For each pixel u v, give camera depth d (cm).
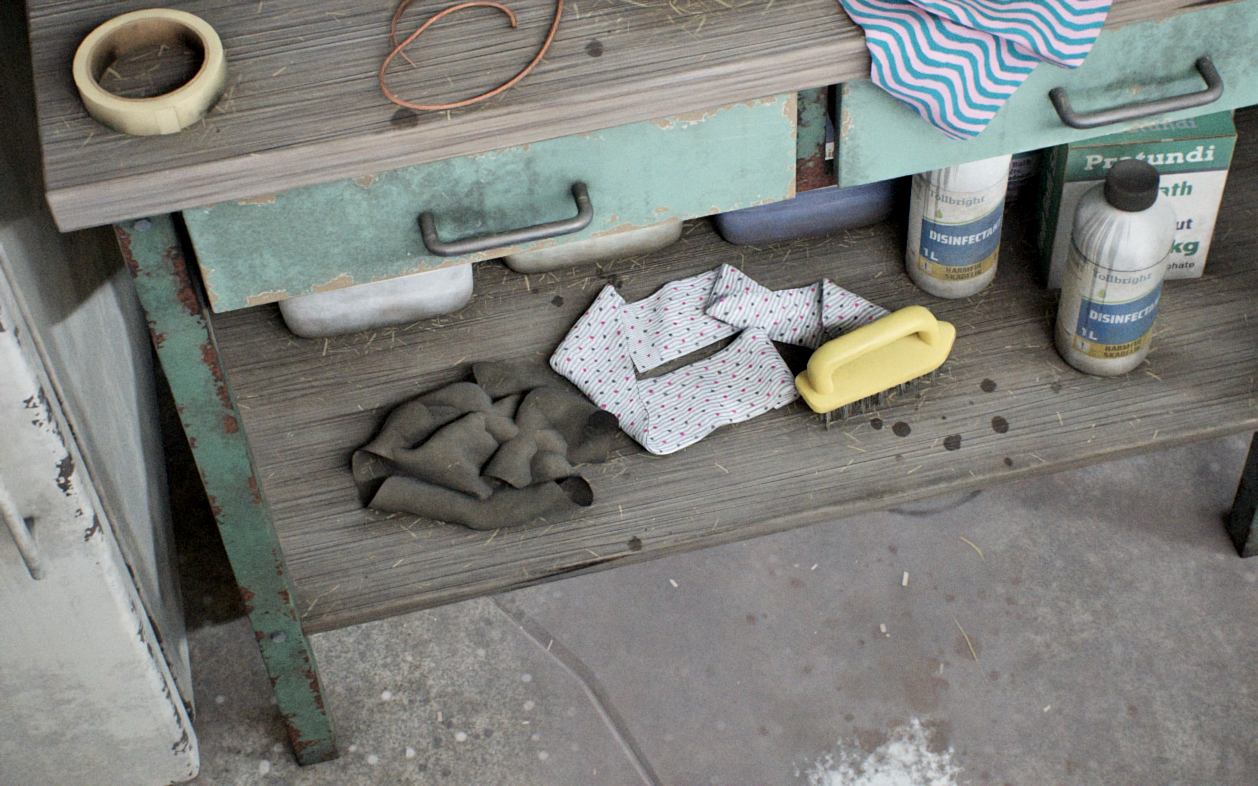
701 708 218.1
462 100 150.2
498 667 221.8
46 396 165.8
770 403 209.8
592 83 150.7
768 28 153.3
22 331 161.4
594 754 215.5
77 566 180.8
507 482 205.8
